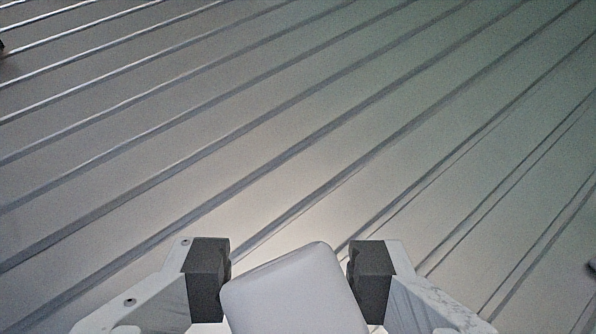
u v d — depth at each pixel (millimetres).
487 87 424
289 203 321
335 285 83
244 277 84
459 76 434
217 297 95
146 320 81
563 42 485
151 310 82
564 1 548
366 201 326
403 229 311
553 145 376
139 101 396
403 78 433
